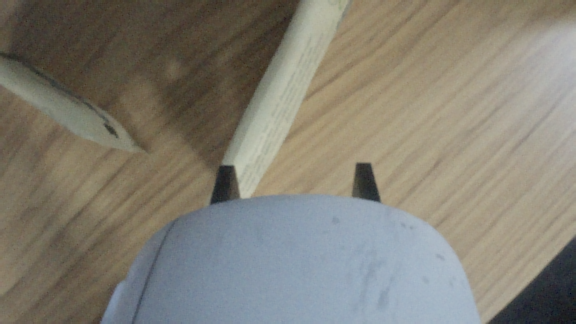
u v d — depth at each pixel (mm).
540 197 185
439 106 189
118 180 205
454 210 190
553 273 988
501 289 189
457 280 53
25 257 213
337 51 193
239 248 51
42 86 150
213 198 83
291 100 149
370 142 193
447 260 56
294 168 197
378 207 62
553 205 185
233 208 61
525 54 183
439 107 189
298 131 196
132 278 57
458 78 188
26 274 214
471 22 186
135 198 204
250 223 56
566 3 179
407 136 191
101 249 207
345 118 194
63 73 206
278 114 144
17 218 213
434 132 190
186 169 201
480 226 189
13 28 209
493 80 186
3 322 218
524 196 186
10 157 212
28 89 146
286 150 197
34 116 209
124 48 202
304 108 195
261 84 137
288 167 197
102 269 208
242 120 139
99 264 208
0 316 218
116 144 159
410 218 62
